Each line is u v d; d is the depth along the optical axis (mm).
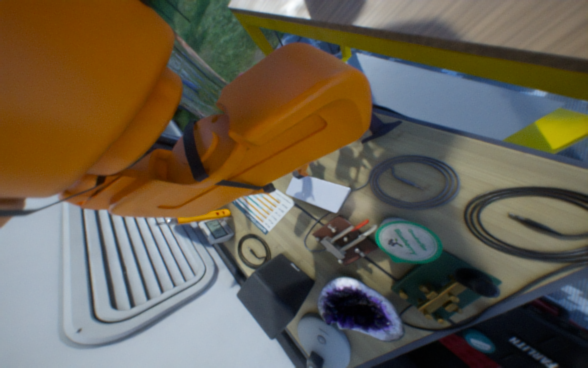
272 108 55
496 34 178
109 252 321
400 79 629
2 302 212
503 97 481
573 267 158
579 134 463
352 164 282
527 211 178
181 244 418
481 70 209
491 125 489
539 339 275
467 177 205
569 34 153
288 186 348
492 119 489
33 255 268
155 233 411
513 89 635
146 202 91
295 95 52
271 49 622
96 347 215
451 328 198
